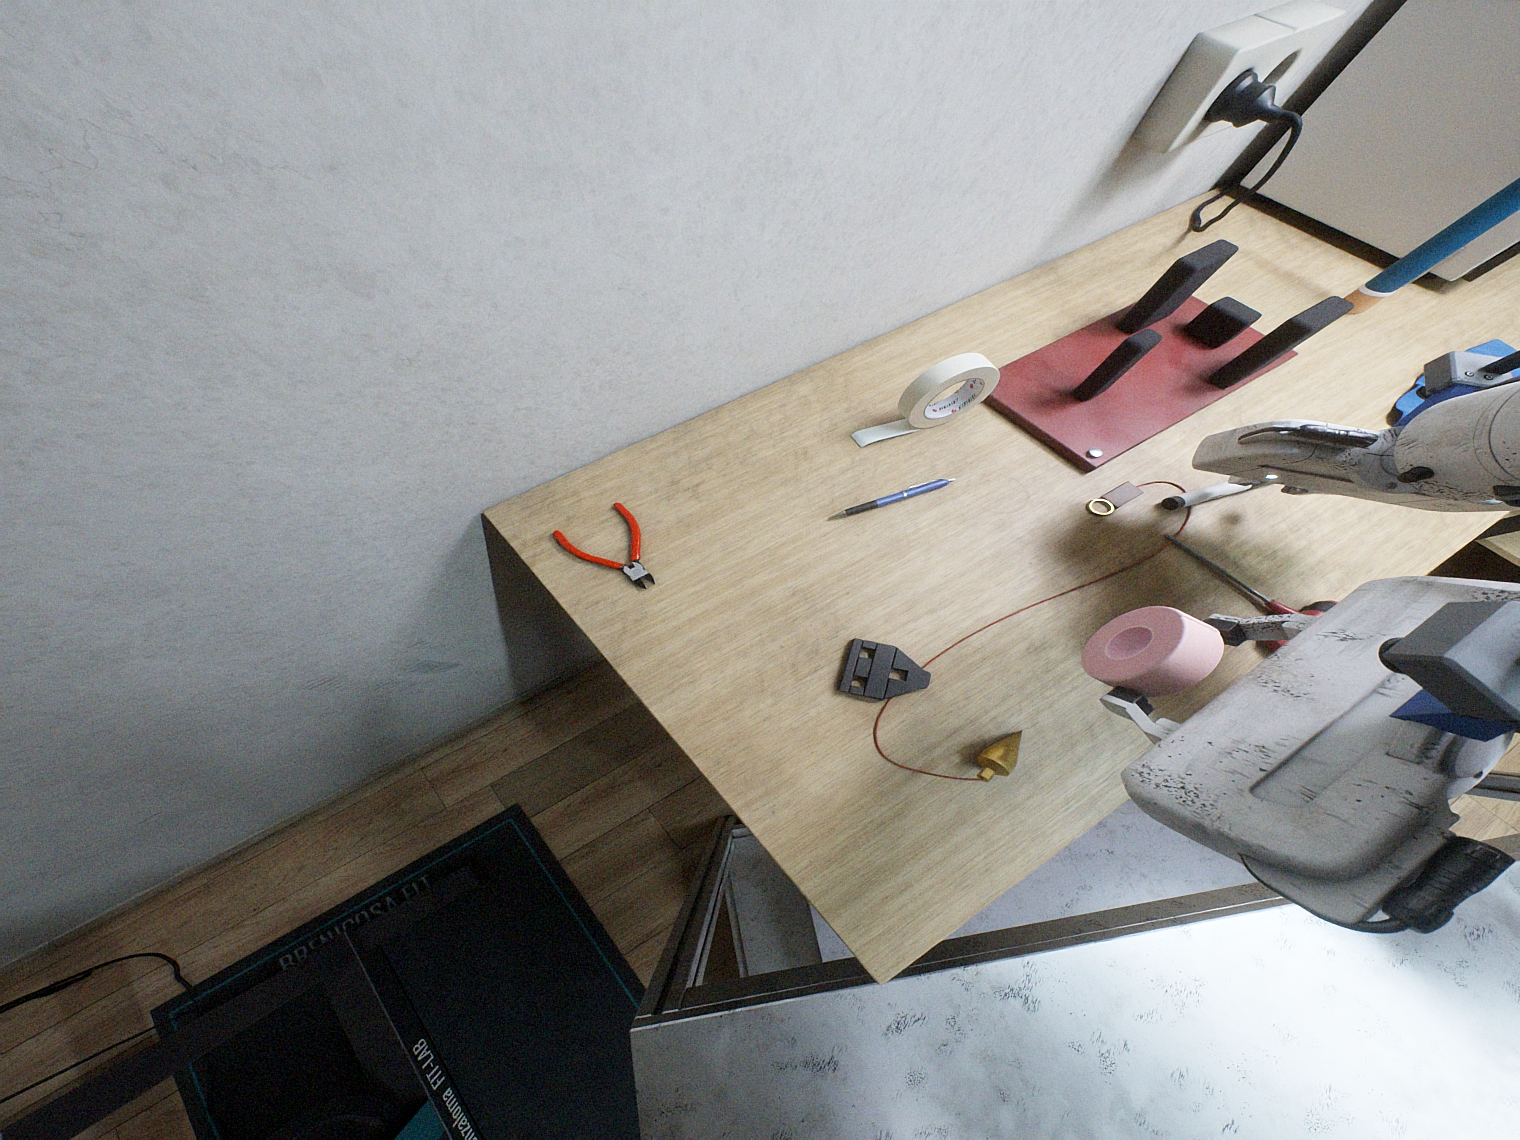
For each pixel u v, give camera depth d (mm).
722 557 460
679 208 318
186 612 406
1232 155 634
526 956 1020
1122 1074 396
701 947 546
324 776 962
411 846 1100
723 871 807
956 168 410
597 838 1108
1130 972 422
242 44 179
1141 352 443
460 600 623
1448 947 430
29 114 169
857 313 518
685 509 480
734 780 385
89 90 171
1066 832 371
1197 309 571
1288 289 604
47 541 298
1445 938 432
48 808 558
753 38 257
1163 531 472
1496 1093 392
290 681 585
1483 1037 406
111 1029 975
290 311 259
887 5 276
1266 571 456
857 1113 387
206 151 197
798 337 502
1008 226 520
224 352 260
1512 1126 385
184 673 473
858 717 404
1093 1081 394
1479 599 207
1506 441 257
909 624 435
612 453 514
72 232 197
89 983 1003
